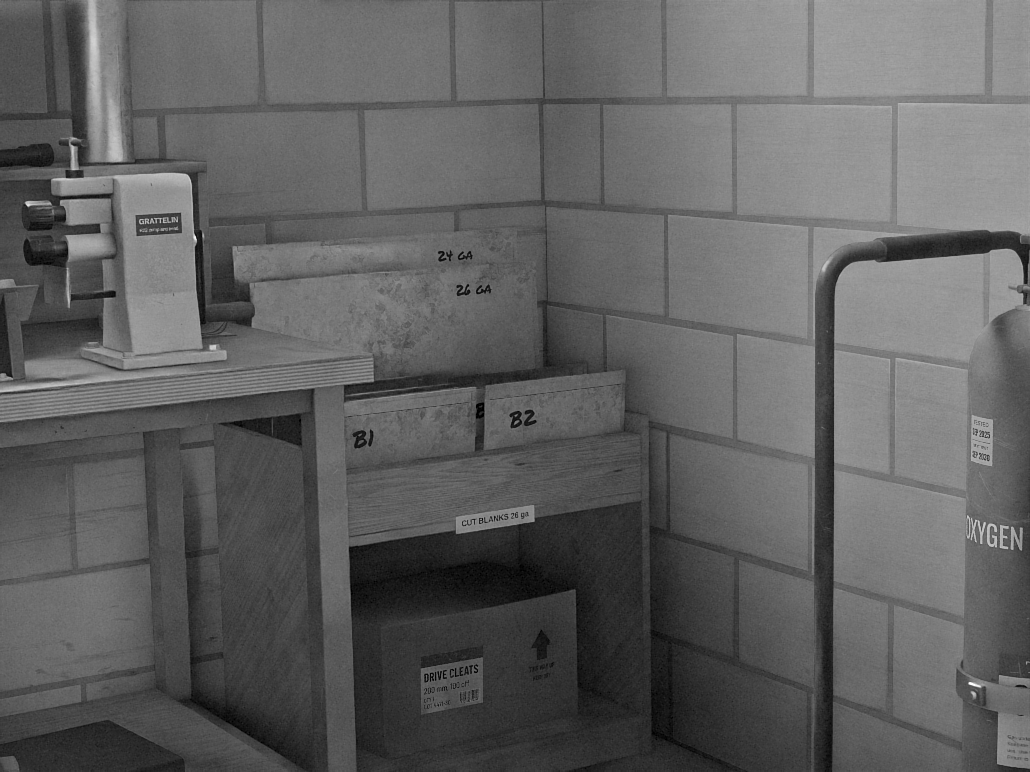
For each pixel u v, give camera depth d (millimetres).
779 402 3441
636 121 3709
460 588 3707
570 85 3879
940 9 3028
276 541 3478
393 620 3502
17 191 3384
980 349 2569
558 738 3622
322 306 3622
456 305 3772
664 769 3658
